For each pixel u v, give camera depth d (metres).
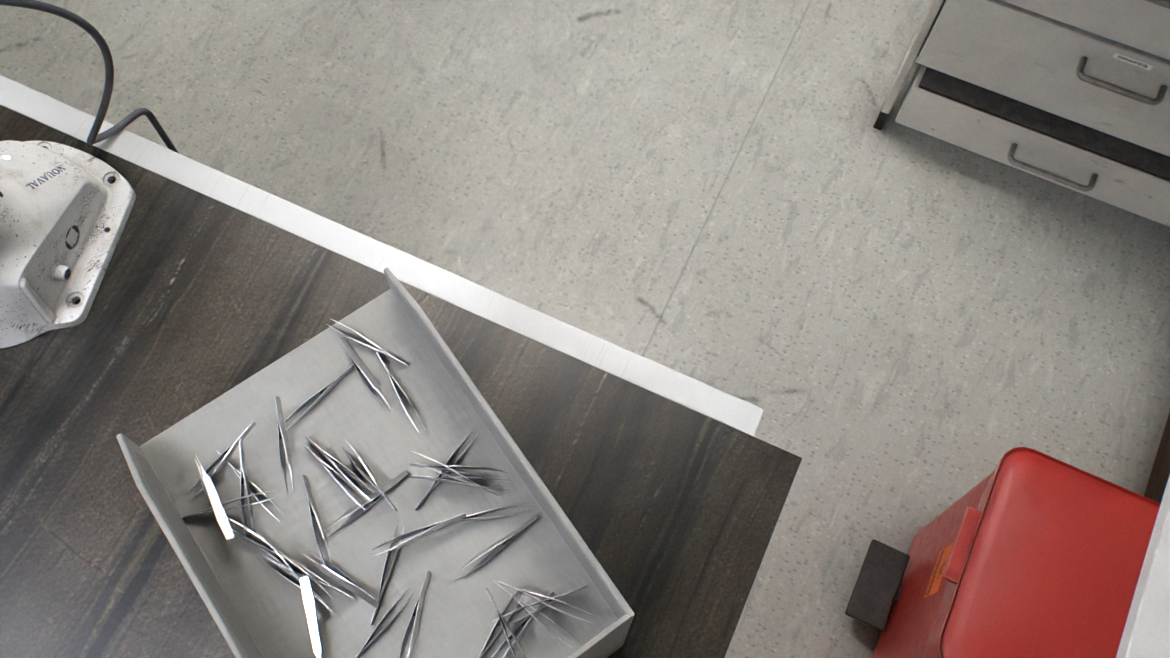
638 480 1.090
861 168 2.154
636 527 1.074
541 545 0.918
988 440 1.975
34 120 1.220
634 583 1.056
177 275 1.160
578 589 0.893
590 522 1.076
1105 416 1.991
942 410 1.993
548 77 2.220
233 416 0.954
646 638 1.040
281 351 1.133
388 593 0.905
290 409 0.956
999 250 2.097
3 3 0.905
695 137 2.176
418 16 2.266
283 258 1.167
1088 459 1.965
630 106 2.199
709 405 1.119
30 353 1.131
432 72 2.223
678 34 2.254
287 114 2.189
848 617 1.873
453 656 0.889
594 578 0.891
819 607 1.878
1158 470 1.947
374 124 2.183
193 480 0.935
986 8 1.759
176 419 1.109
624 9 2.274
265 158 2.157
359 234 1.180
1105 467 1.960
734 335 2.039
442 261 2.087
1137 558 1.449
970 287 2.072
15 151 1.120
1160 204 1.975
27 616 1.046
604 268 2.083
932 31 1.851
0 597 1.052
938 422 1.986
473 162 2.157
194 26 2.255
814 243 2.101
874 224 2.115
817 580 1.893
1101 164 1.950
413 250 2.094
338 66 2.226
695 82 2.217
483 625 0.897
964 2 1.767
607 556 1.065
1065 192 2.137
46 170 1.111
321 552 0.911
